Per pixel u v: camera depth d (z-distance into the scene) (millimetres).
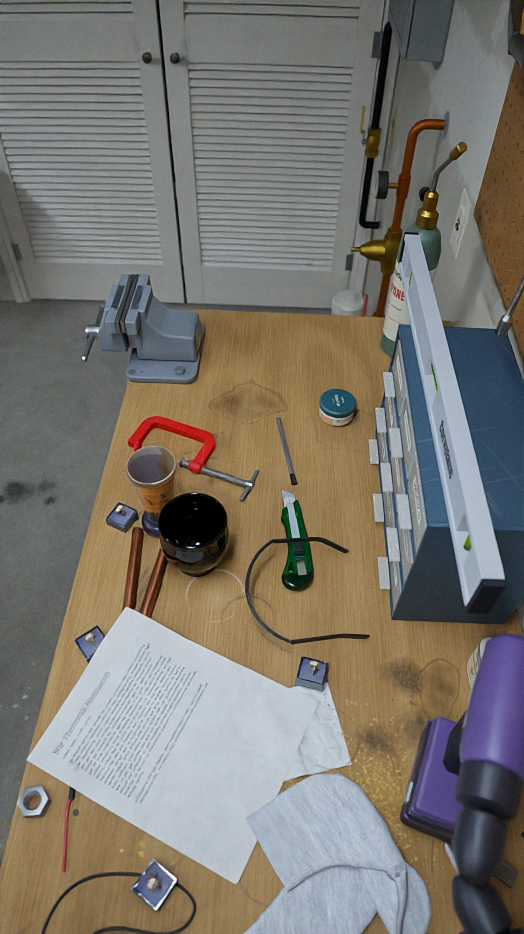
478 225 1006
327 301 2689
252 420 1055
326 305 2706
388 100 2029
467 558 596
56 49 1963
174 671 773
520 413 758
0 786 1493
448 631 814
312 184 2299
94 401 2353
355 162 2213
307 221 2406
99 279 2655
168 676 769
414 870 628
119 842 653
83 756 705
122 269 2612
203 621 820
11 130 2179
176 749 714
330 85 2027
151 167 2263
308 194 2322
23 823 662
